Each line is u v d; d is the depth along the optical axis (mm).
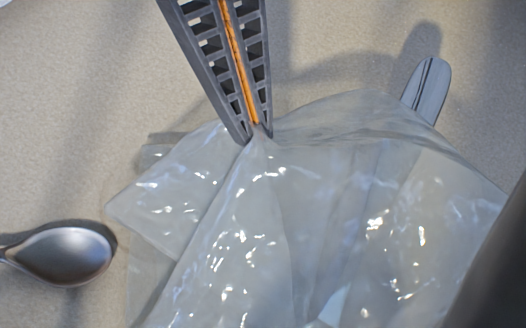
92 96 684
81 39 700
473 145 697
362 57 717
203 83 562
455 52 726
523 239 157
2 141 664
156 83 692
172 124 681
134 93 688
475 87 716
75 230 636
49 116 674
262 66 563
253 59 560
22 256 624
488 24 739
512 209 158
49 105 678
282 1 729
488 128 704
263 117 568
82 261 634
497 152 697
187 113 685
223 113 564
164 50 703
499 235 163
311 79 706
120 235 646
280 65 708
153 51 702
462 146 696
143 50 702
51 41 697
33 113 674
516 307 166
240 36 554
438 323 643
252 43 557
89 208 651
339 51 717
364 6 735
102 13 710
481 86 717
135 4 716
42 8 707
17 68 686
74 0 712
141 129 677
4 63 687
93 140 671
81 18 707
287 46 715
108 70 693
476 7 744
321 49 716
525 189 154
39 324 618
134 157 669
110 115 679
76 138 670
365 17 731
